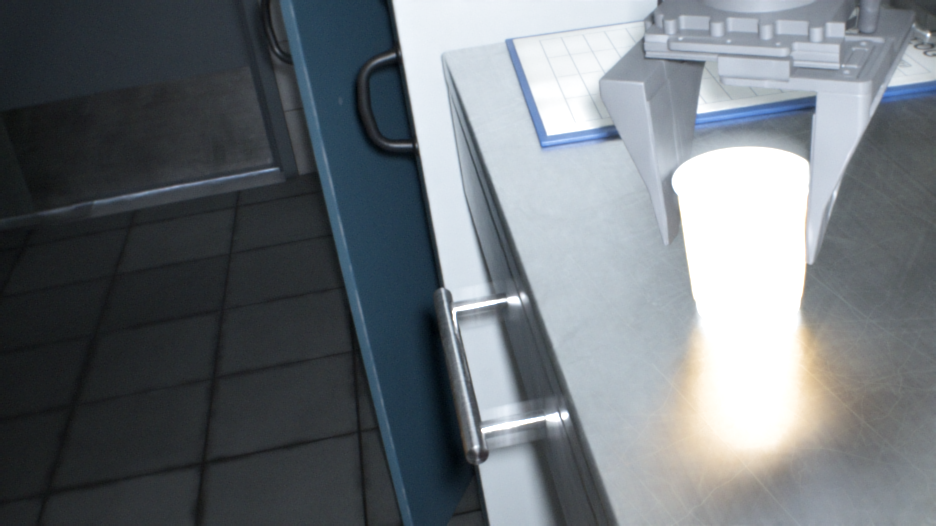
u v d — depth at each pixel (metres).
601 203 0.613
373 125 1.009
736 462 0.414
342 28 1.334
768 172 0.500
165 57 3.028
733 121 0.698
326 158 1.323
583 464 0.435
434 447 1.693
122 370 2.389
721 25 0.432
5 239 3.049
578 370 0.475
